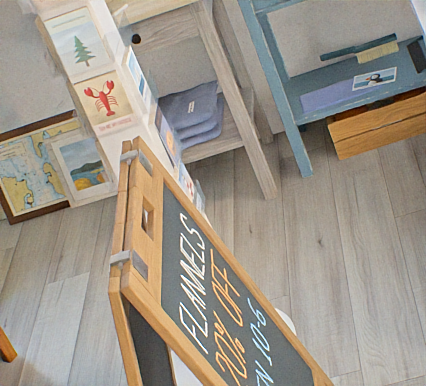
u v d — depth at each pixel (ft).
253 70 12.581
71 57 7.835
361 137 11.728
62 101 12.845
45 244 12.744
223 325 6.886
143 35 10.710
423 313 9.185
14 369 10.745
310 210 11.235
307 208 11.290
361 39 12.345
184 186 8.622
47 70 12.625
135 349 6.266
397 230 10.358
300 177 11.887
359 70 11.973
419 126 11.668
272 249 10.874
